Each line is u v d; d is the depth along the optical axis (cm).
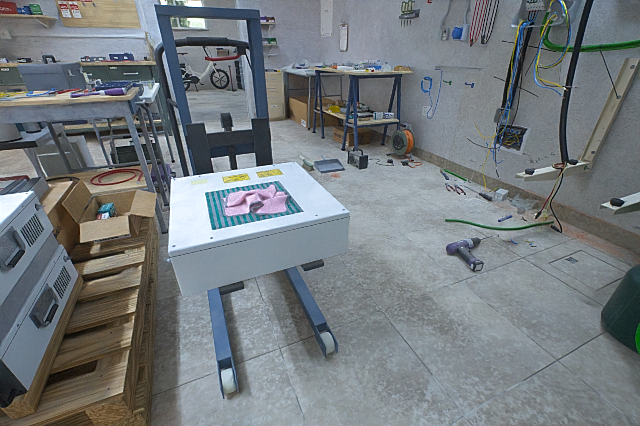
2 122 126.5
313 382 97.5
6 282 68.7
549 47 172.8
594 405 91.3
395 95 319.0
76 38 351.5
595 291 134.6
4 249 70.0
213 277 69.7
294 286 126.9
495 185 229.2
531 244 166.7
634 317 102.8
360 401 92.3
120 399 74.1
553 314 122.8
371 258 155.9
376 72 266.5
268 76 424.1
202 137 101.0
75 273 101.6
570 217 185.7
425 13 260.0
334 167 276.6
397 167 277.9
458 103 247.0
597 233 174.3
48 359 78.4
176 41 108.0
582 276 143.7
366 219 192.0
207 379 98.4
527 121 199.2
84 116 136.8
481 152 236.1
